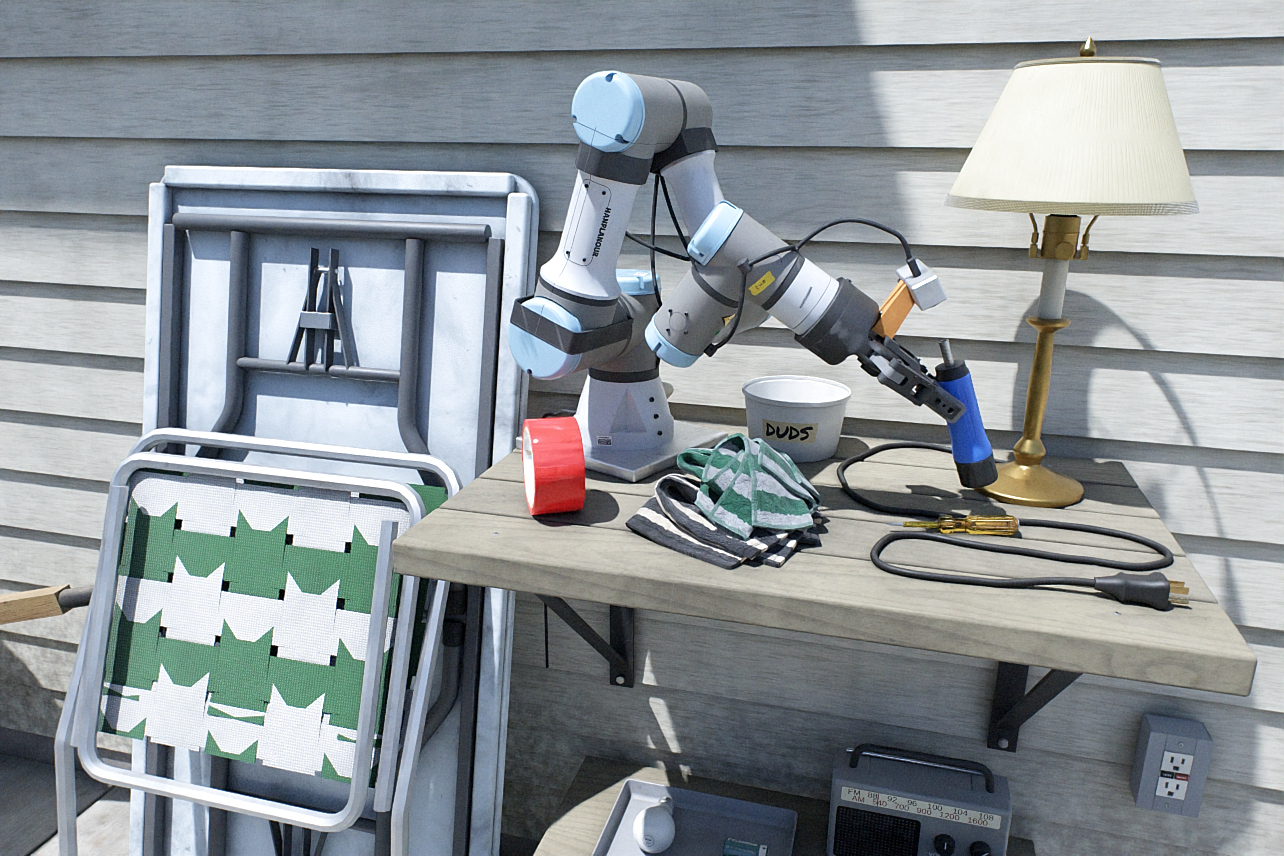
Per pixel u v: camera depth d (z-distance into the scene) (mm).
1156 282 1076
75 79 1390
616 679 1410
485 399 1220
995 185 881
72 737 1252
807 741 1377
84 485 1625
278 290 1317
